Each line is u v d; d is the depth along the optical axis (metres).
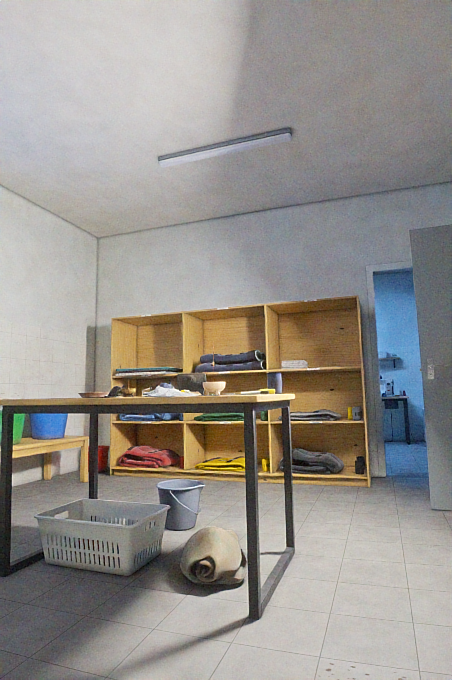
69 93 2.997
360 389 4.452
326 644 1.428
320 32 2.522
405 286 7.645
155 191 4.524
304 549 2.348
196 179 4.292
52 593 1.851
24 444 3.708
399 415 7.417
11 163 3.880
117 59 2.701
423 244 3.262
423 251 3.256
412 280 7.617
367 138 3.632
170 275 5.367
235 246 5.125
